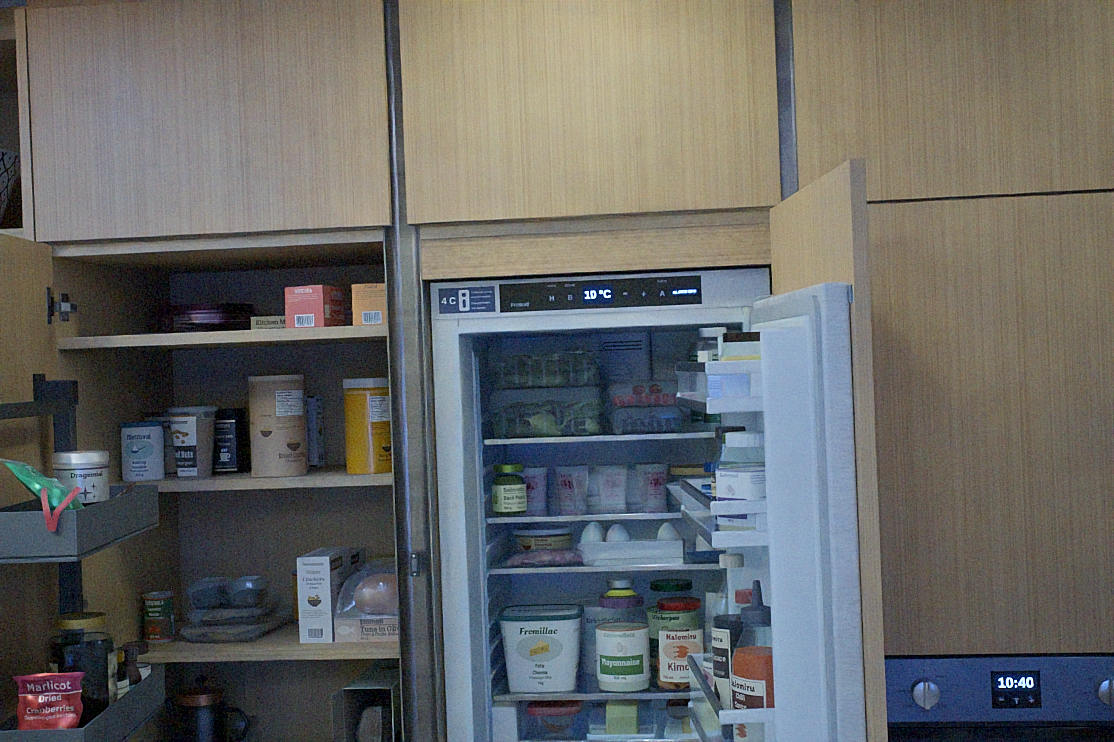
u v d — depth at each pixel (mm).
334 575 2854
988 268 2409
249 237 2570
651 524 2983
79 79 2582
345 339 2704
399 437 2568
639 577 2986
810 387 1921
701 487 2253
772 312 2196
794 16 2443
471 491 2628
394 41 2572
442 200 2510
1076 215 2394
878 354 2429
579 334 2978
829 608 1879
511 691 2833
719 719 1952
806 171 2442
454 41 2507
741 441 1980
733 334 2063
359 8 2525
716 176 2458
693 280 2521
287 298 2607
